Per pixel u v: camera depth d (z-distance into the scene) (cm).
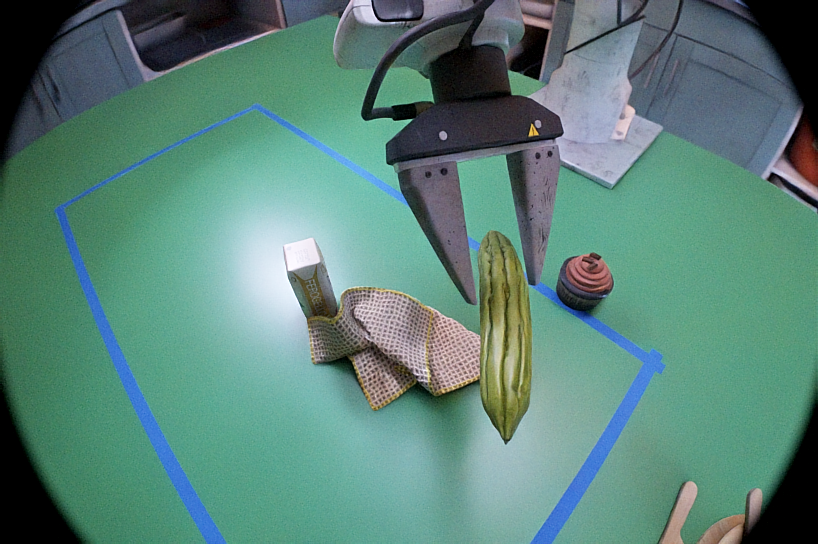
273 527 31.0
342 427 36.7
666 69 116.4
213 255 52.0
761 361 39.2
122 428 36.3
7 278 50.2
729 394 37.1
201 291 47.9
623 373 39.5
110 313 45.9
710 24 98.1
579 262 42.7
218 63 99.1
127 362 41.4
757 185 60.4
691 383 38.2
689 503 30.1
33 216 59.8
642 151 64.6
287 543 30.2
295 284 38.0
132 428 36.4
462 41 21.8
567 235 52.9
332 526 31.1
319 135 71.3
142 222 57.1
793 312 43.2
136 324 44.8
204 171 65.2
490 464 34.2
